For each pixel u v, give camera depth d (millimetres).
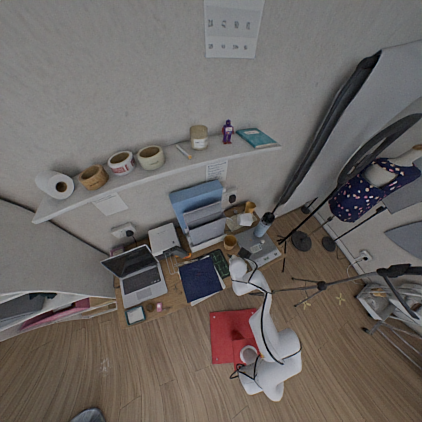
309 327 1242
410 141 858
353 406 916
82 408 901
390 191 692
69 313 864
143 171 466
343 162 1136
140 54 289
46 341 1108
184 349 1170
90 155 449
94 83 295
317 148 928
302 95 574
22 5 224
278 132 744
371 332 1092
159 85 373
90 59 265
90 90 302
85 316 1171
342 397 931
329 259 1675
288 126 729
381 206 1010
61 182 393
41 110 292
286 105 603
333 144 800
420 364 1066
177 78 375
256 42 350
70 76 272
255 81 463
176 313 1366
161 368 1054
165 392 942
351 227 1520
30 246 421
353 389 955
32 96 275
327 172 1156
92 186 403
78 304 834
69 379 975
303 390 942
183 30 284
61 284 497
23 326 727
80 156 431
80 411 896
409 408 948
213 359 1113
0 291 333
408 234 979
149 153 493
